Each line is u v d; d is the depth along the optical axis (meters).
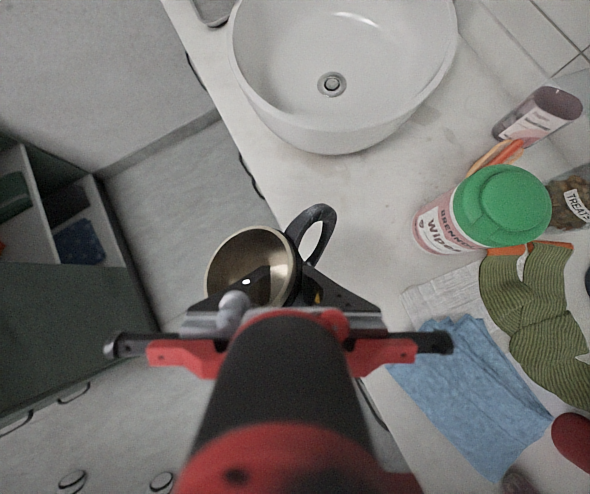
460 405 0.366
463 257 0.435
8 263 0.770
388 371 0.406
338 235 0.457
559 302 0.400
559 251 0.410
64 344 0.808
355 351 0.105
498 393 0.366
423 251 0.441
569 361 0.389
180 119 1.391
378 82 0.480
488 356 0.388
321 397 0.057
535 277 0.416
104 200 1.428
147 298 1.355
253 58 0.463
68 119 1.086
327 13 0.493
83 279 1.001
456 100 0.489
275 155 0.494
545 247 0.409
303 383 0.060
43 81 0.918
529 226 0.265
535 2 0.389
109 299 1.074
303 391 0.057
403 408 0.400
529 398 0.373
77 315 0.901
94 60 0.941
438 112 0.487
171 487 1.148
